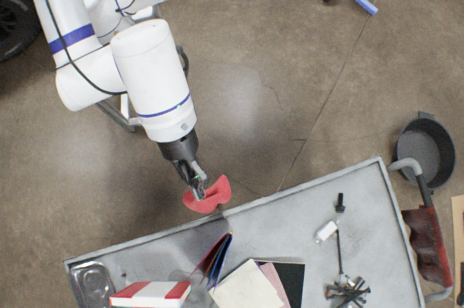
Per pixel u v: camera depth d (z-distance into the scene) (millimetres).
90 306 855
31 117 1851
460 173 1779
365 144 1811
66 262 875
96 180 1783
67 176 1787
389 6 1972
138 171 1791
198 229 906
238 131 1825
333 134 1820
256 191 1771
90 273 871
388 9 1967
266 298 836
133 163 1798
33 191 1772
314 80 1873
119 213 1753
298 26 1934
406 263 883
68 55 541
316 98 1855
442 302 1646
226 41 1917
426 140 1811
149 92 507
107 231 1736
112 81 596
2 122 1849
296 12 1952
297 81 1872
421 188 883
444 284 837
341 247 895
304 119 1835
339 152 1803
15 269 1688
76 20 536
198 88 1867
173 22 1944
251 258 892
